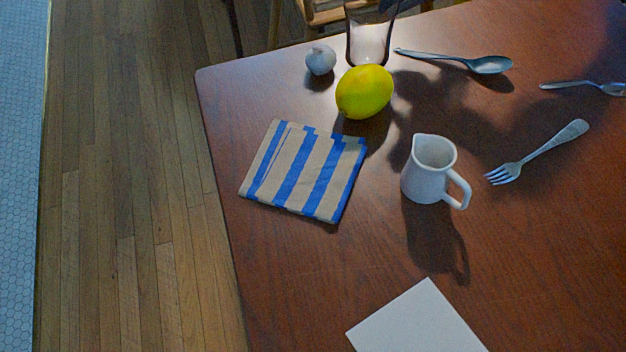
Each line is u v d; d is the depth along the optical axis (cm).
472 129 67.3
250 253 59.4
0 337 131.4
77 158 161.9
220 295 134.1
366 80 64.0
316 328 54.1
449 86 71.7
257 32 189.4
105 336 130.0
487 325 53.3
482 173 63.5
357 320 54.3
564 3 79.7
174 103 172.4
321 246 59.3
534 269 56.3
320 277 57.2
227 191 64.3
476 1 81.1
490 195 61.7
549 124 67.0
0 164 162.5
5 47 193.3
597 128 66.2
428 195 59.4
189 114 169.6
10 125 171.3
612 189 61.2
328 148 66.6
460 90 71.1
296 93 72.8
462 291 55.4
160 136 165.0
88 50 189.3
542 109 68.4
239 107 71.9
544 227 59.0
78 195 154.3
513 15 78.8
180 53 185.6
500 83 71.4
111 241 144.9
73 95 177.1
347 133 68.3
